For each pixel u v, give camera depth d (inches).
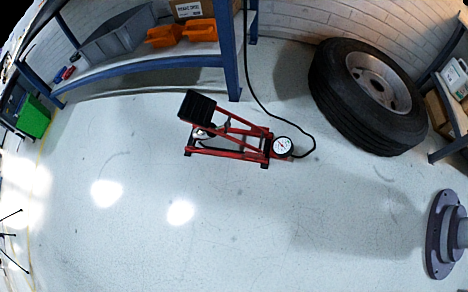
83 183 25.26
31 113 19.95
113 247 22.68
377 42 23.63
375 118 18.97
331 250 22.39
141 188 24.82
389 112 19.34
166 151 26.08
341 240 22.66
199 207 24.09
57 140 28.38
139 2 19.85
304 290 21.22
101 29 18.98
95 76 21.27
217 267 22.23
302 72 29.46
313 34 28.80
